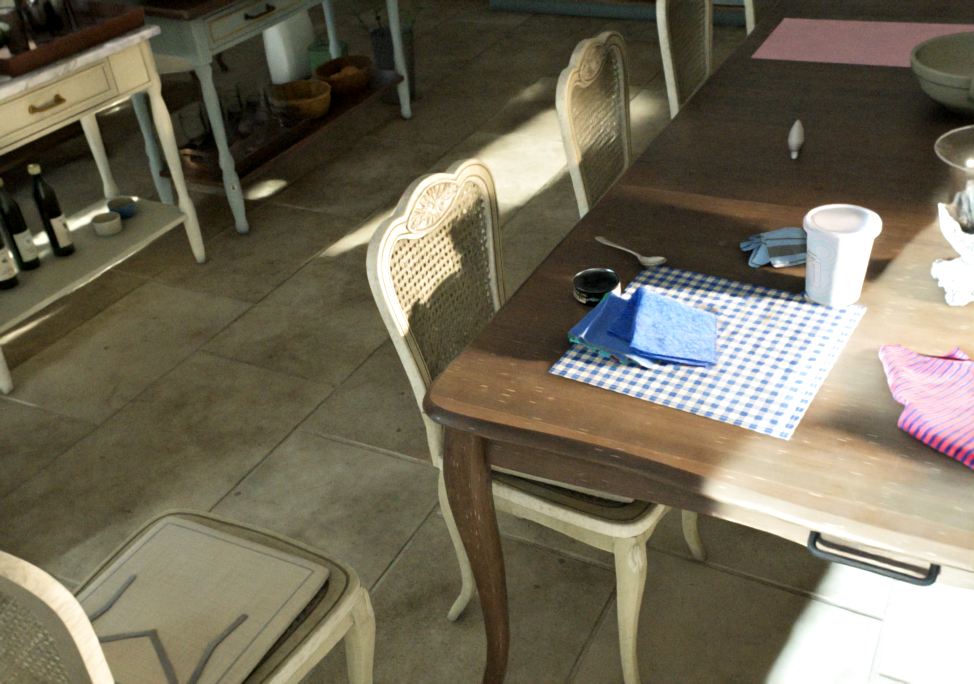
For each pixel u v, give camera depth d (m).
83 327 3.404
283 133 4.023
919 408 1.517
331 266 3.638
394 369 3.082
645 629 2.213
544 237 3.710
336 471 2.711
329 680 2.164
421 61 5.386
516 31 5.683
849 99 2.556
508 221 3.840
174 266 3.712
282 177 4.295
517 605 2.290
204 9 3.454
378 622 2.280
